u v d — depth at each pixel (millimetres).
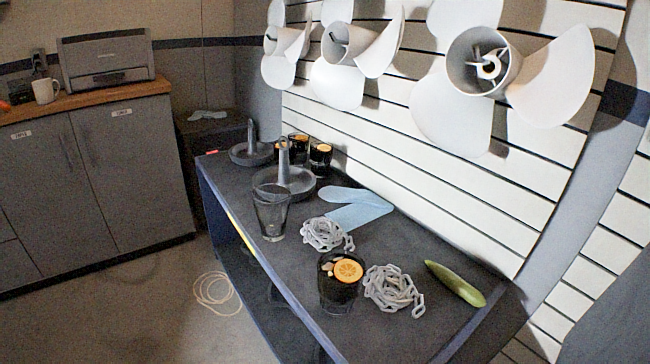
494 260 582
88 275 1116
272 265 589
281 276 563
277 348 877
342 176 997
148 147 1054
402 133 734
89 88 907
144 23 1208
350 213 778
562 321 458
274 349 874
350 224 732
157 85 965
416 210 750
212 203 1204
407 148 720
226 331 1009
